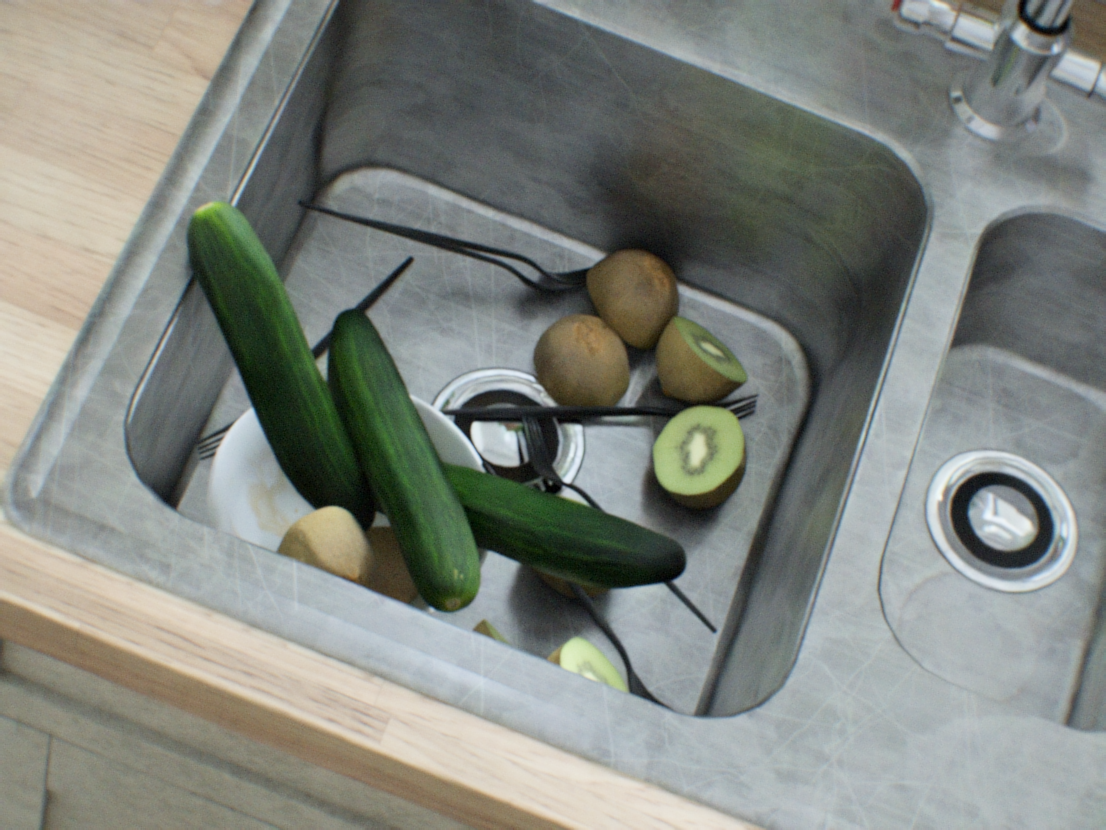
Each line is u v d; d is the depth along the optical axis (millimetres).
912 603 1489
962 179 1487
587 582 1376
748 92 1497
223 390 1529
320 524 1392
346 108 1569
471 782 1252
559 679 1285
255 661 1260
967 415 1560
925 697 1320
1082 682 1475
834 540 1355
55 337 1324
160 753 1393
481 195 1626
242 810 1417
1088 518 1541
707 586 1533
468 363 1574
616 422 1575
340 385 1431
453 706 1269
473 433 1548
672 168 1560
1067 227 1500
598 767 1269
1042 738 1321
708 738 1285
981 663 1479
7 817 1530
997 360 1584
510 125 1573
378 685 1267
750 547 1551
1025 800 1302
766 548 1533
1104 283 1523
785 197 1550
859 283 1556
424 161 1618
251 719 1265
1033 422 1567
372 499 1429
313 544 1386
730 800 1269
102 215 1365
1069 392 1583
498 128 1578
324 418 1388
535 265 1594
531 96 1550
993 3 1561
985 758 1310
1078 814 1304
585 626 1504
